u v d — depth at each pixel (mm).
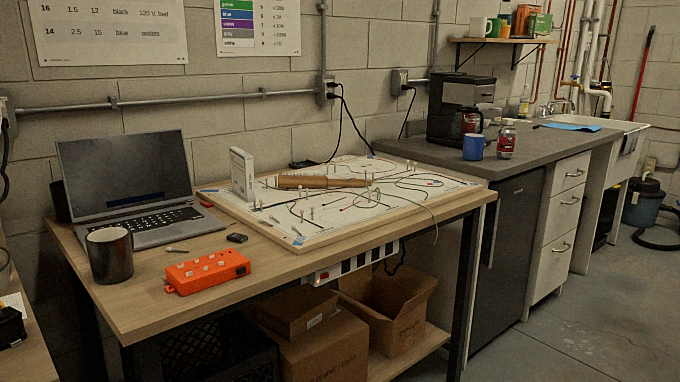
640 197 3400
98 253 879
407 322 1633
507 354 2030
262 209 1272
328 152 1906
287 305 1419
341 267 1101
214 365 1397
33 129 1193
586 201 2642
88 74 1246
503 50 2614
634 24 3567
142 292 880
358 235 1155
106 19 1240
